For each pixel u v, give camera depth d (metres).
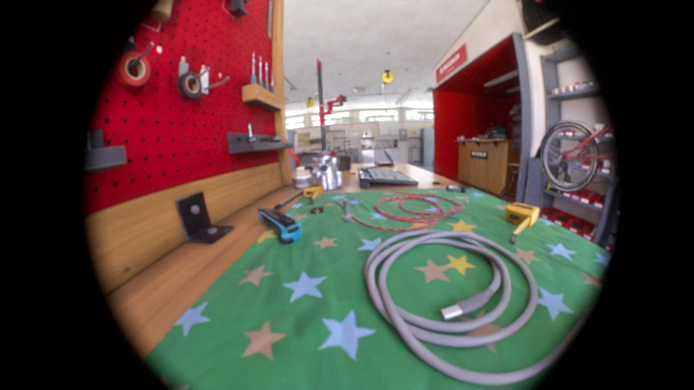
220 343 0.083
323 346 0.090
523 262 0.135
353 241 0.224
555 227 0.176
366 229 0.255
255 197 0.445
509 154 2.596
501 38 1.609
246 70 0.382
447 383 0.059
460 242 0.184
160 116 0.175
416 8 1.997
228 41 0.293
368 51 3.334
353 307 0.122
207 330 0.090
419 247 0.197
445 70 3.379
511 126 3.954
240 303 0.121
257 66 0.432
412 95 6.078
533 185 1.640
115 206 0.113
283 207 0.381
